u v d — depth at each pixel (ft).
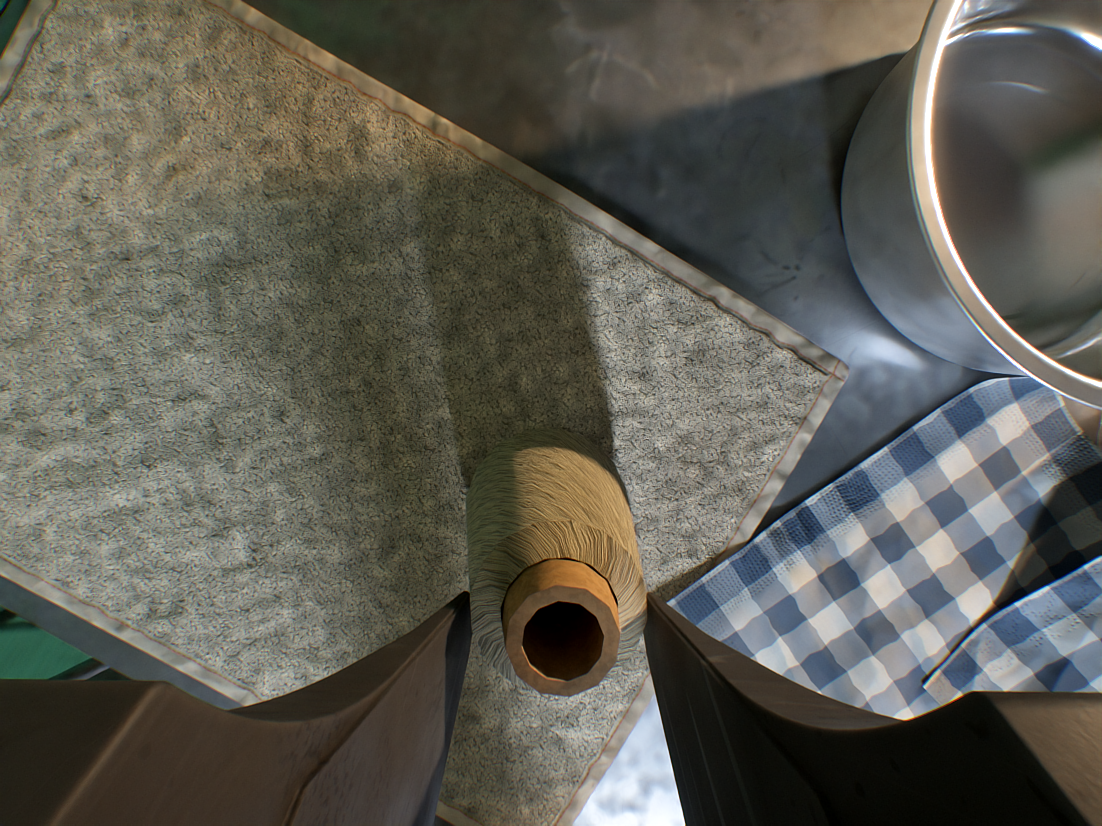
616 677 0.795
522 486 0.507
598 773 0.804
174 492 0.766
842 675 0.807
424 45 0.757
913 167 0.543
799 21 0.770
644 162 0.774
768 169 0.780
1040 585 0.816
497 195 0.756
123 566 0.769
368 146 0.747
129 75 0.736
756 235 0.784
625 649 0.409
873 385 0.800
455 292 0.761
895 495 0.803
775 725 0.204
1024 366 0.556
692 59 0.769
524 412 0.772
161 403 0.757
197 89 0.737
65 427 0.755
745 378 0.779
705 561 0.790
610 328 0.769
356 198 0.750
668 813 0.824
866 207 0.689
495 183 0.755
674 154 0.775
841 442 0.803
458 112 0.763
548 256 0.762
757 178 0.780
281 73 0.739
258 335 0.756
